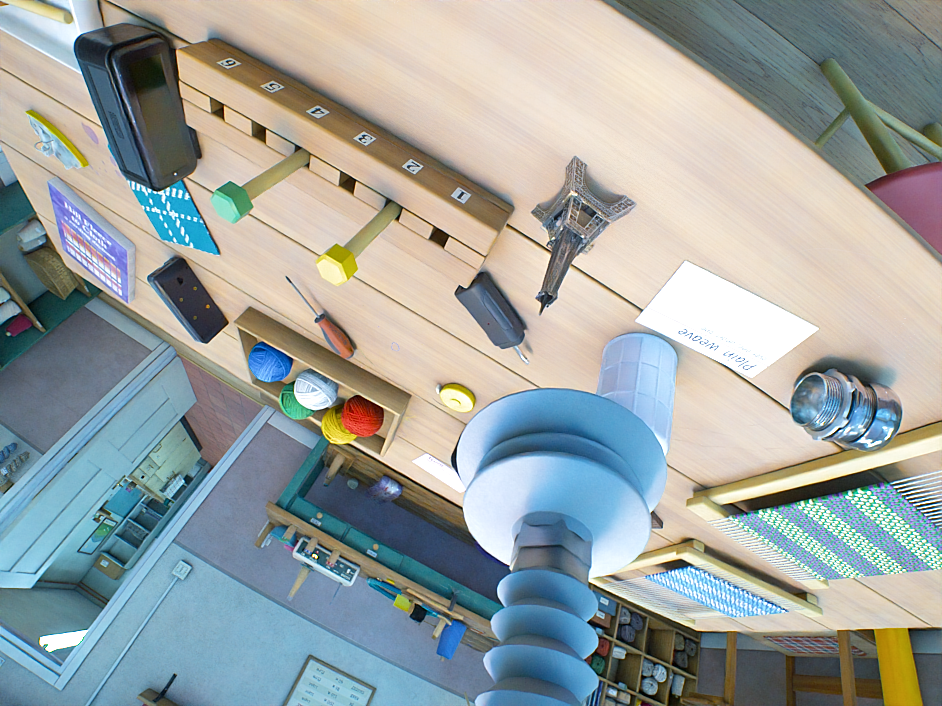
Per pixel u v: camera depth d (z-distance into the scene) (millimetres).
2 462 2215
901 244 234
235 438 4372
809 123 724
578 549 65
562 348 429
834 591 570
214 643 2257
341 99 319
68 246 709
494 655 52
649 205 289
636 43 222
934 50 566
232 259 549
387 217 314
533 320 416
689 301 330
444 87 283
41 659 1889
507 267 381
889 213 231
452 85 280
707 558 596
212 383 3313
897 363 289
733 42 686
